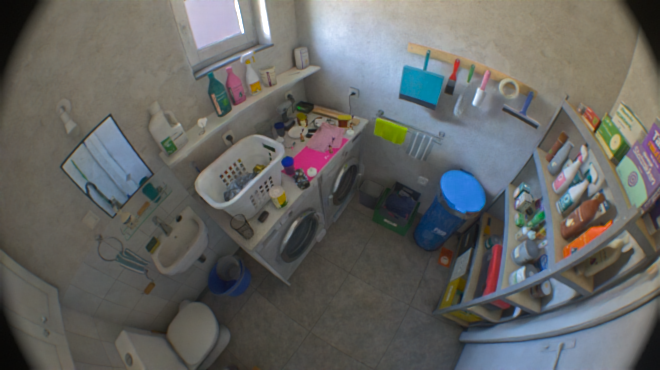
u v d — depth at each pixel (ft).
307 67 4.507
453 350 3.752
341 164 4.991
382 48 3.390
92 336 1.284
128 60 1.524
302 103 5.393
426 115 3.943
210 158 3.761
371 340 4.245
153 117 2.104
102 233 1.979
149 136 2.409
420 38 2.832
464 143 3.811
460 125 3.599
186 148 2.685
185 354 2.753
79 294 1.439
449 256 5.488
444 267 5.298
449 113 3.580
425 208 6.004
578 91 1.422
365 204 6.713
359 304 4.875
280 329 4.487
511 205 3.210
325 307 4.864
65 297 1.099
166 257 3.117
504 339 2.364
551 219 1.706
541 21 1.227
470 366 2.916
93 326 1.493
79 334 0.990
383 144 5.257
